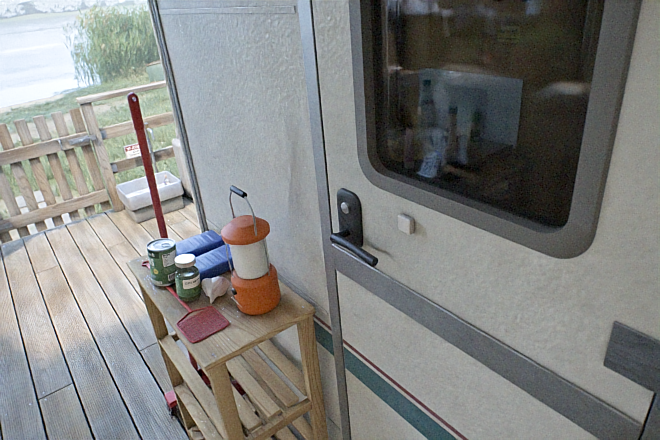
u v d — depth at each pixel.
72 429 1.845
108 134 3.491
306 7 0.787
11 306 2.640
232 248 1.065
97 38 14.043
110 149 6.824
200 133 1.406
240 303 1.120
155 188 1.356
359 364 1.081
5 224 3.238
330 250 1.005
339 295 1.046
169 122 3.744
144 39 14.217
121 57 13.933
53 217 3.439
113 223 3.563
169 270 1.248
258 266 1.081
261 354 1.673
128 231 3.373
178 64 1.359
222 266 1.292
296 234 1.122
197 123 1.398
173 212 3.600
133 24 14.384
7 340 2.371
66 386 2.059
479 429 0.806
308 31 0.805
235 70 1.085
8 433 1.847
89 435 1.813
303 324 1.146
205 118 1.334
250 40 0.984
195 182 1.583
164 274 1.244
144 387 2.016
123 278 2.813
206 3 1.087
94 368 2.144
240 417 1.215
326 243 1.008
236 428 1.119
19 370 2.167
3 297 2.729
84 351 2.253
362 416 1.166
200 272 1.256
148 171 1.318
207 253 1.342
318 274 1.101
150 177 1.330
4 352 2.289
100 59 13.359
